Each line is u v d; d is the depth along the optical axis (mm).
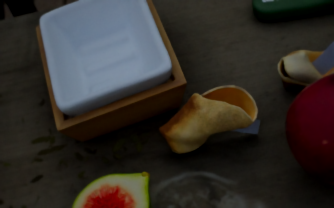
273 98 461
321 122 361
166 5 559
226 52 503
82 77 488
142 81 435
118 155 459
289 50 489
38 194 454
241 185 419
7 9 2034
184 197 423
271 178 417
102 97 436
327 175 370
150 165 447
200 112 420
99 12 511
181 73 446
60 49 490
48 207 444
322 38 489
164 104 458
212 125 413
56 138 485
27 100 520
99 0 508
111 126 462
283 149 430
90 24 513
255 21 519
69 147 476
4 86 538
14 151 486
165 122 470
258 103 461
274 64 483
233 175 426
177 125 426
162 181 436
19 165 476
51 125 495
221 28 523
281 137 437
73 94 457
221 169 431
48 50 476
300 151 373
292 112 383
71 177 457
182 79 442
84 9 509
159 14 553
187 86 489
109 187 405
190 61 506
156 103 452
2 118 513
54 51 479
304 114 371
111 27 516
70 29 512
